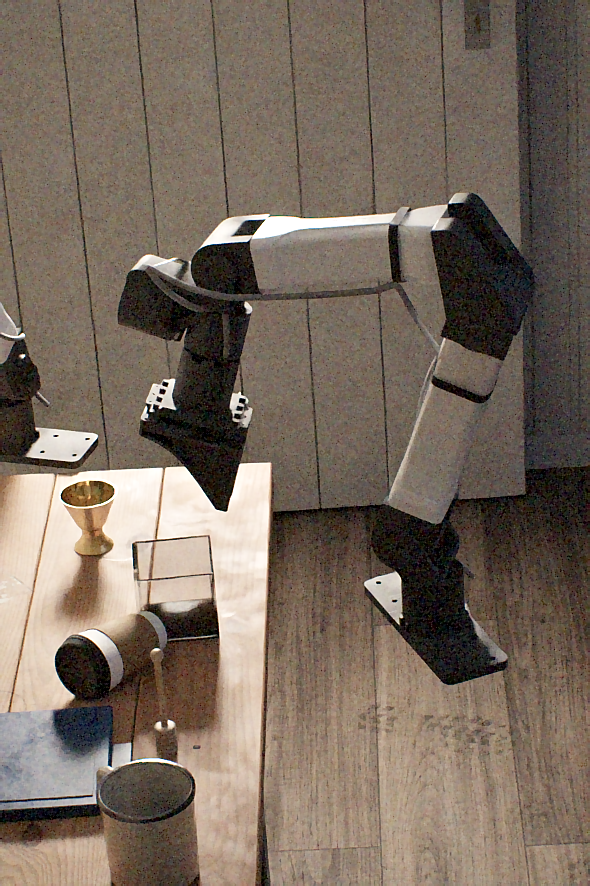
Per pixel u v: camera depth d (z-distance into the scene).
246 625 2.350
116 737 2.191
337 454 4.209
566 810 3.442
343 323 4.086
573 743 3.590
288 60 3.856
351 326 4.090
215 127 3.908
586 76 4.006
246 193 3.966
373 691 3.751
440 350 2.145
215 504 2.287
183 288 2.168
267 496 2.581
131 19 3.815
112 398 4.144
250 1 3.806
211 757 2.153
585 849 3.357
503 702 3.701
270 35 3.834
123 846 1.951
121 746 2.165
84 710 2.211
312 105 3.894
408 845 3.393
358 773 3.558
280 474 4.225
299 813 3.478
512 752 3.580
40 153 3.922
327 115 3.903
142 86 3.873
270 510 2.557
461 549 4.125
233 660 2.295
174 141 3.918
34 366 2.655
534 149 4.072
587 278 4.188
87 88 3.869
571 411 4.324
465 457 2.208
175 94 3.879
